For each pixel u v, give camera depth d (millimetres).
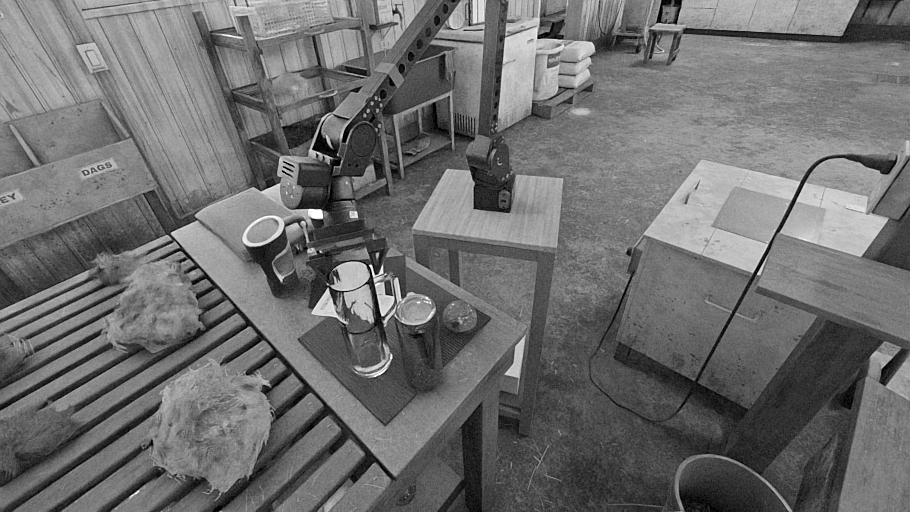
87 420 664
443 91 2951
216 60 2154
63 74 1795
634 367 1566
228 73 2294
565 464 1300
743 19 5535
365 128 581
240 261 985
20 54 1681
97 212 2074
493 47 806
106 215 2108
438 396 652
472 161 937
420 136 3501
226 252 1020
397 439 600
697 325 1267
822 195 1336
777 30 5352
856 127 3112
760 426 1076
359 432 613
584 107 3903
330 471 570
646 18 5290
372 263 604
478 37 2915
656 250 1244
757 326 1138
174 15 2018
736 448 1163
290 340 770
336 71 2485
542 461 1312
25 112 1753
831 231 1184
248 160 2505
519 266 2096
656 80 4409
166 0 1971
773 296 709
